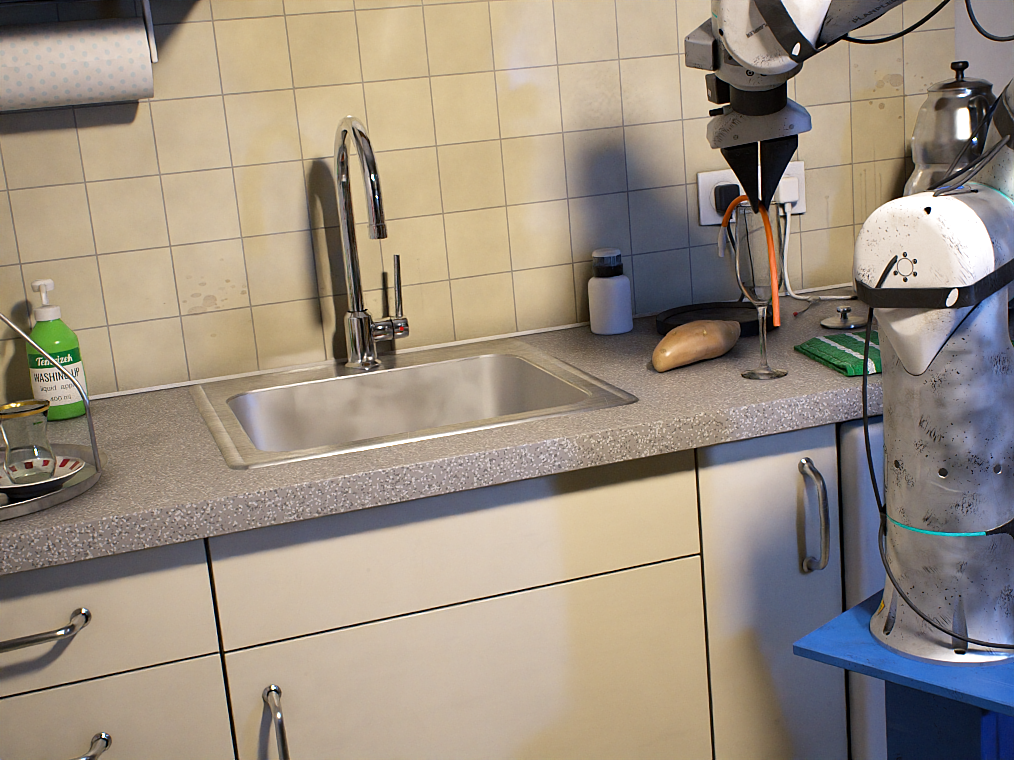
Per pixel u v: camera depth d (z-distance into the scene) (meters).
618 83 2.086
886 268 1.195
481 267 2.072
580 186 2.098
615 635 1.630
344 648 1.524
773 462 1.654
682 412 1.576
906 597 1.258
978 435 1.207
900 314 1.201
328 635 1.515
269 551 1.475
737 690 1.700
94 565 1.419
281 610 1.492
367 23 1.949
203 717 1.487
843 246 2.263
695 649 1.669
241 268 1.958
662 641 1.652
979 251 1.154
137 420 1.778
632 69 2.089
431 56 1.987
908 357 1.212
